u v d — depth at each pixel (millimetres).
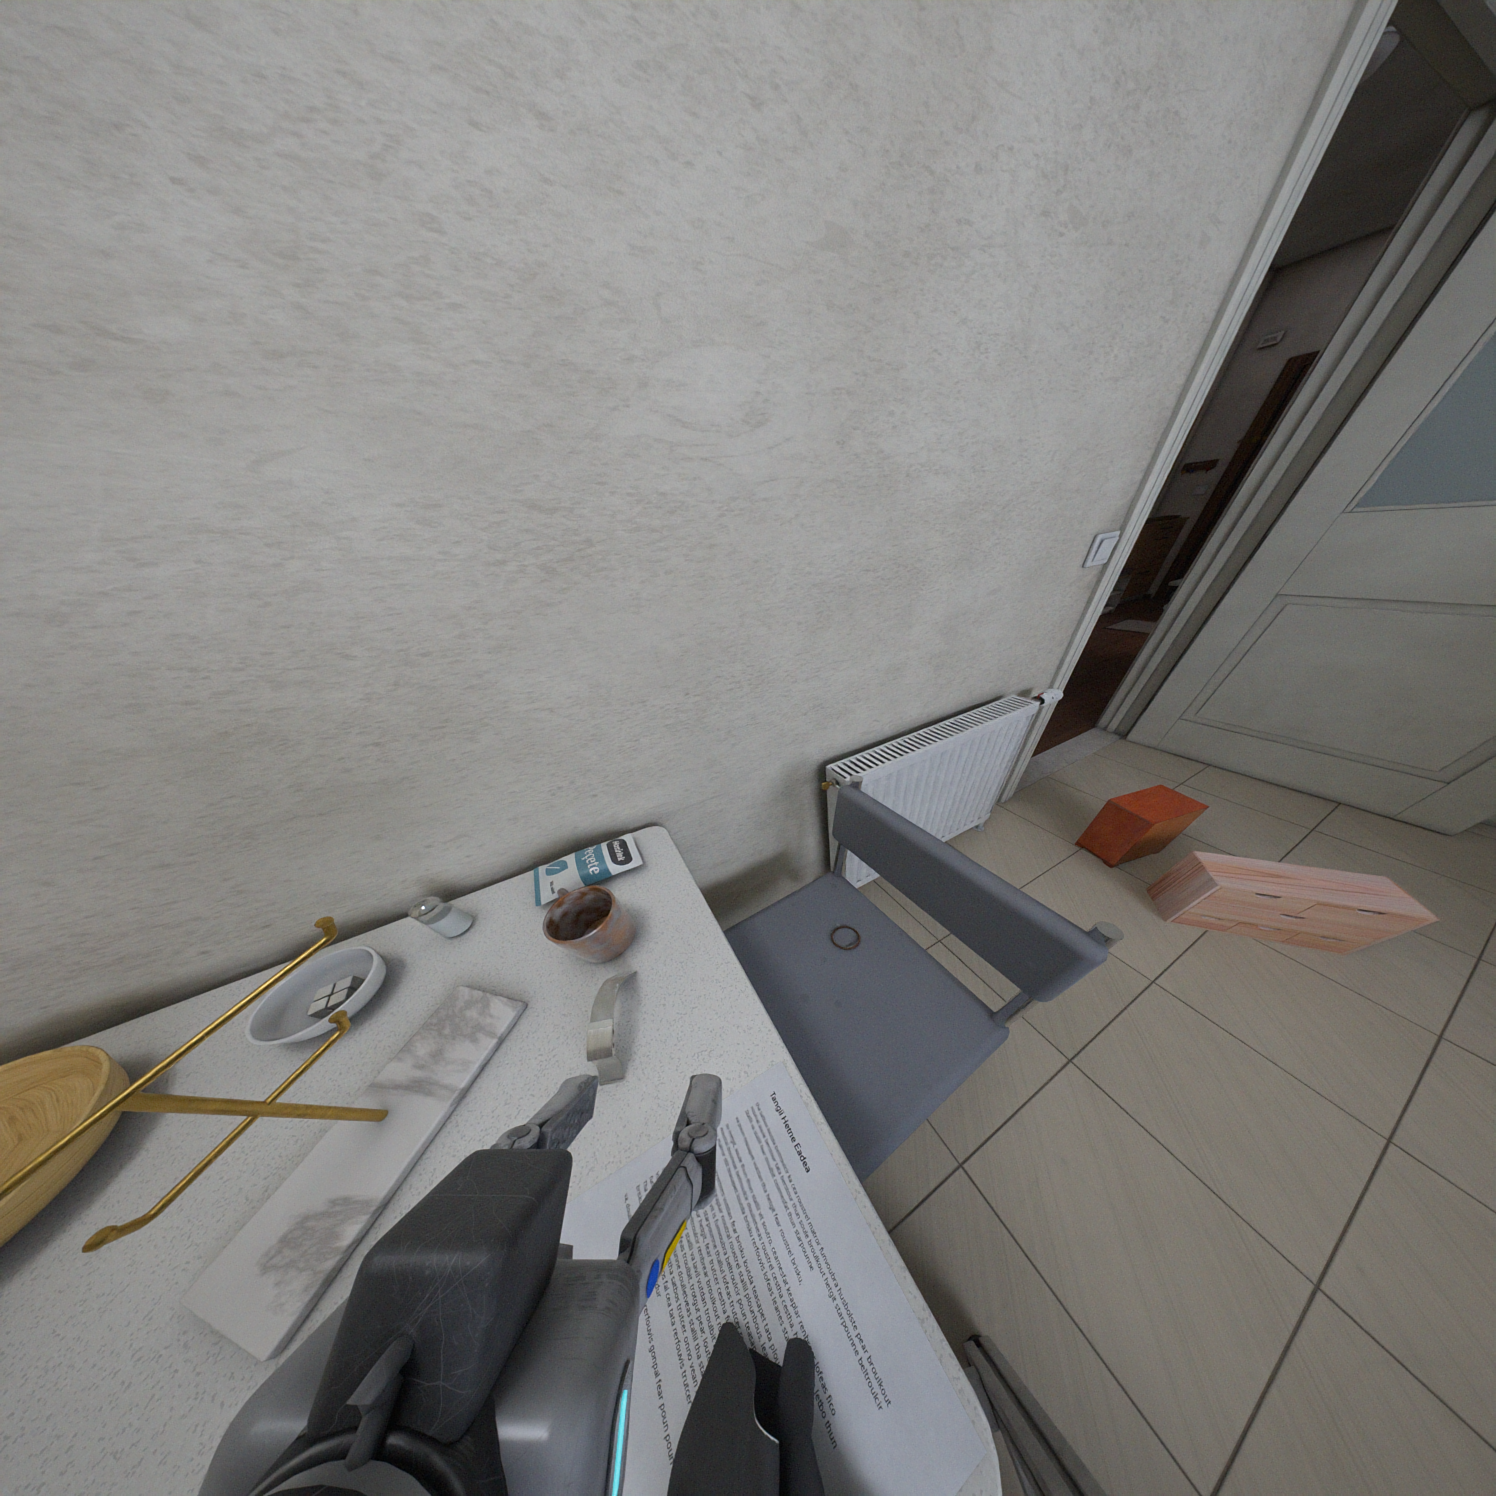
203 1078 396
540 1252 68
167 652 321
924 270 411
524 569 400
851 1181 292
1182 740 1622
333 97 228
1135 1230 618
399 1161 318
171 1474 220
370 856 498
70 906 387
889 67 319
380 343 283
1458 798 1143
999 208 410
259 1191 319
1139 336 583
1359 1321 536
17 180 204
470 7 231
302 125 228
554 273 301
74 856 367
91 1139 330
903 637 726
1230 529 1279
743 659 588
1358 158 1743
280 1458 51
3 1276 292
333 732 404
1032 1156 698
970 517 634
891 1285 251
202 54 207
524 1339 62
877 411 471
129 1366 253
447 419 318
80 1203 323
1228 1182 651
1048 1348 540
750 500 462
